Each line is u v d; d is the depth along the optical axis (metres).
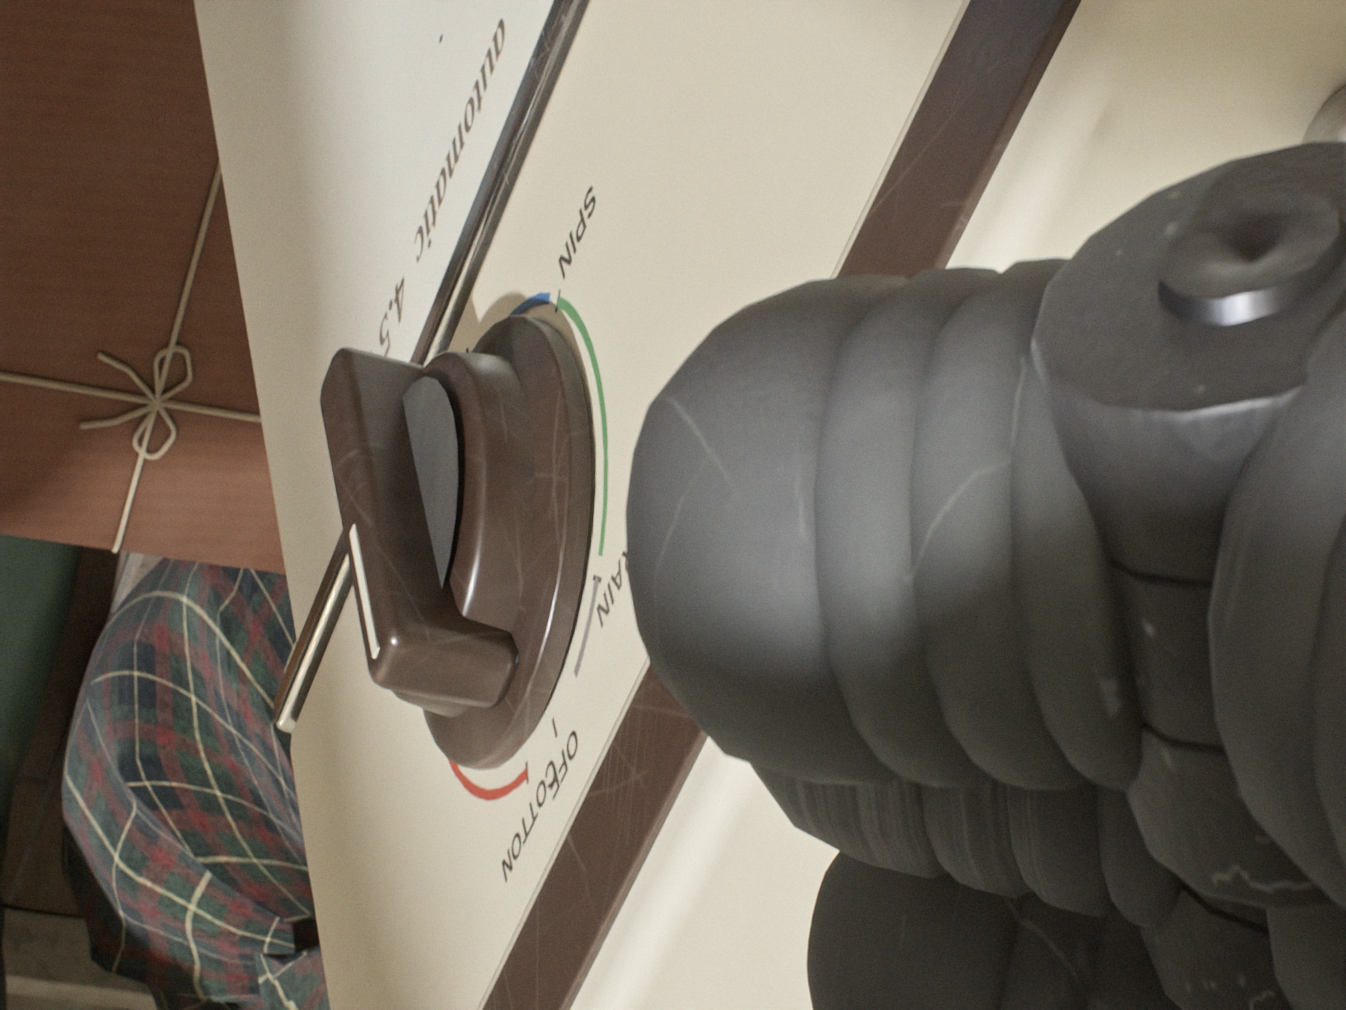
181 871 1.425
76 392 1.144
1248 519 0.067
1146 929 0.100
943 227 0.332
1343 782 0.065
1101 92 0.314
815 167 0.377
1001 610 0.075
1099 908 0.099
